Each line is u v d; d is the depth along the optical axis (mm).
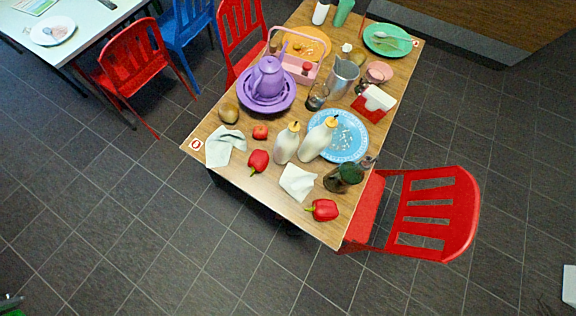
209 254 1316
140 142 1624
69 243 1334
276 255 1318
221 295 1231
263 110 777
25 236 1348
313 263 1302
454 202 707
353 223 988
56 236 1350
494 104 1801
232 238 1355
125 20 1165
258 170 704
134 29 986
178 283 1252
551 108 1790
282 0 2347
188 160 1568
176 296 1226
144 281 1255
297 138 595
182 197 1458
